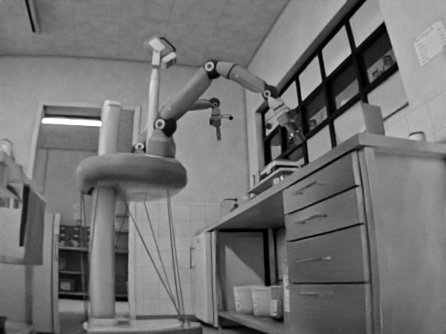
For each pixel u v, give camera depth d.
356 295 1.018
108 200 1.505
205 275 2.756
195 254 3.170
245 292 2.459
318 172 1.306
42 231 1.451
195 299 3.099
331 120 2.391
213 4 2.956
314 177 1.332
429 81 1.428
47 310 2.045
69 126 5.244
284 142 3.155
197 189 3.510
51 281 2.138
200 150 3.642
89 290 1.432
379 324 0.923
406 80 1.579
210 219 3.455
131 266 3.085
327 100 2.436
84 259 5.704
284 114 1.450
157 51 1.881
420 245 1.089
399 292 1.011
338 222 1.156
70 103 3.353
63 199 5.908
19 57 3.319
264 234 3.220
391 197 1.106
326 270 1.200
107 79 3.564
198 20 3.159
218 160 3.669
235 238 2.918
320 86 2.537
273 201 1.857
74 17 2.915
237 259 2.869
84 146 6.110
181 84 3.805
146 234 3.226
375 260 0.984
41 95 3.289
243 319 2.089
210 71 1.527
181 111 1.572
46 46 3.266
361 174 1.088
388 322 0.923
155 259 3.181
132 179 1.441
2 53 3.231
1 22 2.764
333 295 1.139
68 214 5.861
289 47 2.908
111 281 1.412
